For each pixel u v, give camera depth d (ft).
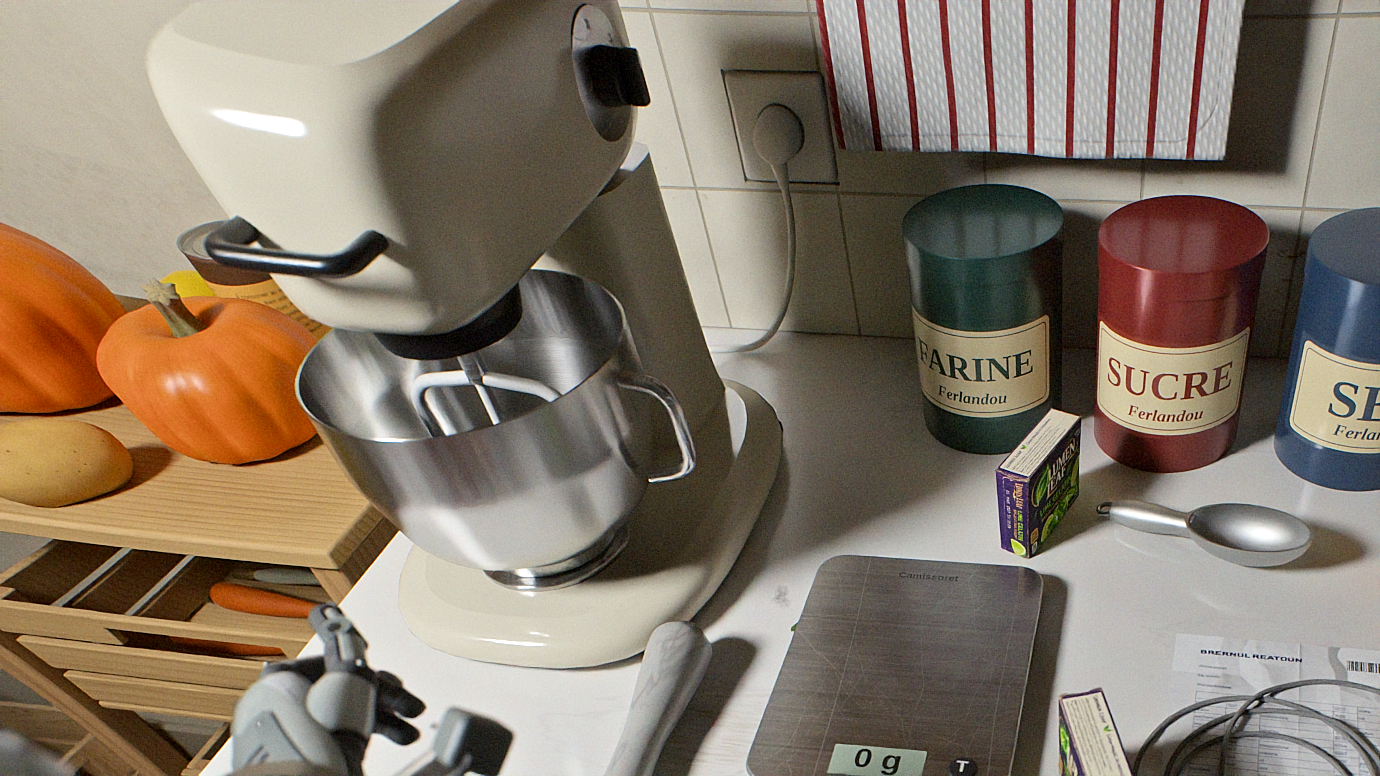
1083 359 3.180
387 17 1.812
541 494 2.127
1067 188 2.862
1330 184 2.735
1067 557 2.631
